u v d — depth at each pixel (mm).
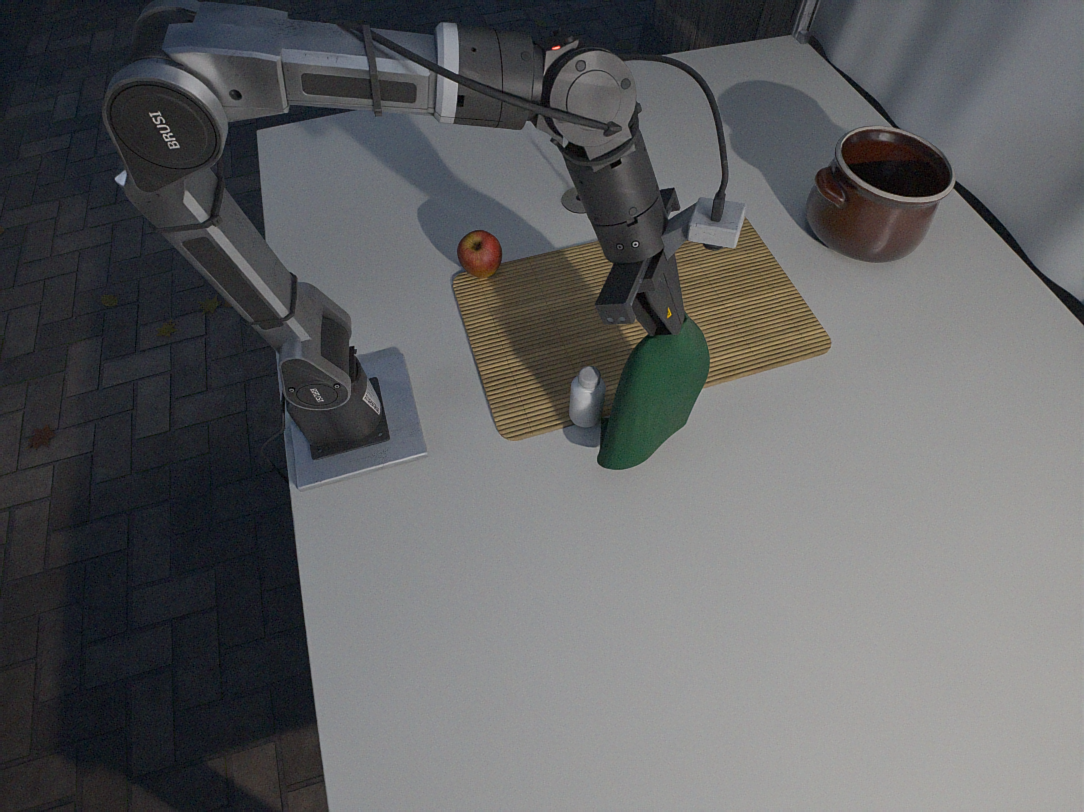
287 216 889
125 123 317
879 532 639
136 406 1627
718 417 712
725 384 736
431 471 676
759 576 615
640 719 547
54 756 1186
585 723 545
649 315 527
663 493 662
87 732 1211
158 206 388
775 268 830
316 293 569
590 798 515
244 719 1230
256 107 342
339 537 636
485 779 522
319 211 894
